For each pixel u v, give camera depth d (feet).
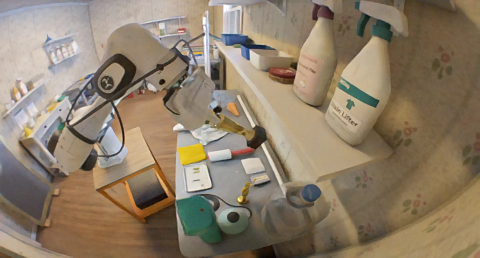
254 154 2.682
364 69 0.568
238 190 2.157
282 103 1.097
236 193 2.119
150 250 3.083
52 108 3.906
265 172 2.401
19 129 2.476
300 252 2.052
